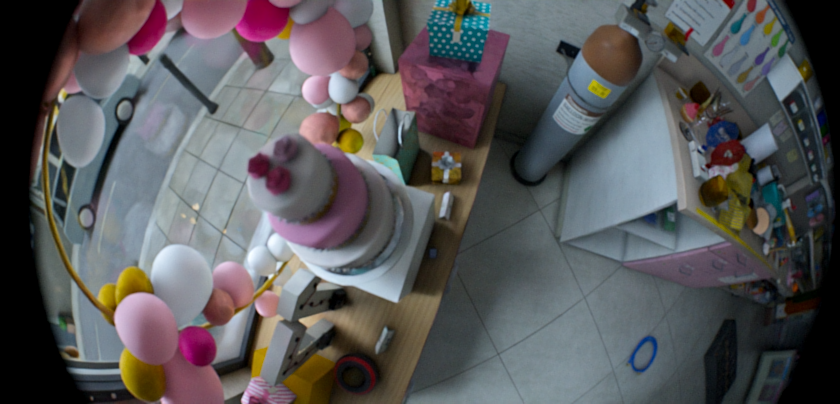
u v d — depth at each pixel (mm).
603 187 891
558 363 1045
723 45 286
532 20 698
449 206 838
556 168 1411
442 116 810
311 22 355
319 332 654
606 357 1026
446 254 811
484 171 1406
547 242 1269
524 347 1090
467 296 1189
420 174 903
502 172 1404
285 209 211
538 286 1194
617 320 1097
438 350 1101
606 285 1172
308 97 571
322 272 406
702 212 391
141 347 111
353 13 474
